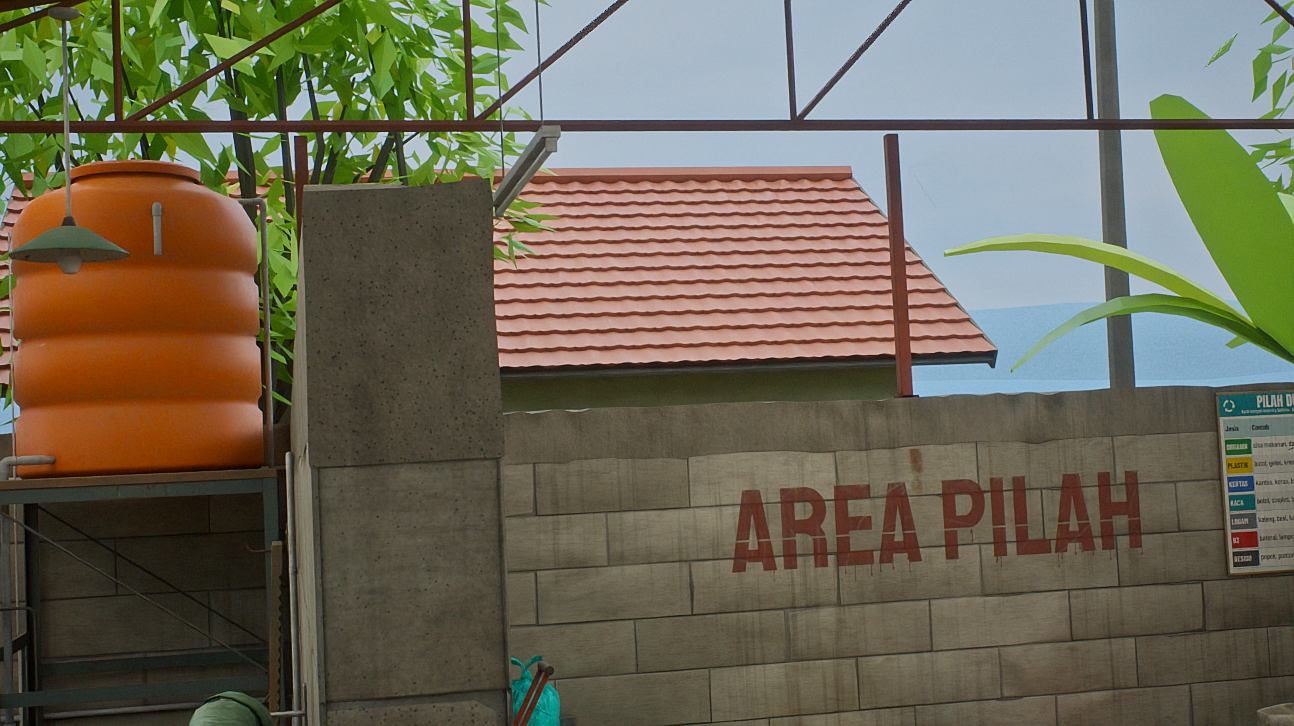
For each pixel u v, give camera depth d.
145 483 5.293
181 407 5.416
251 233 5.754
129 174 5.591
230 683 5.305
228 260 5.586
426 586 1.309
